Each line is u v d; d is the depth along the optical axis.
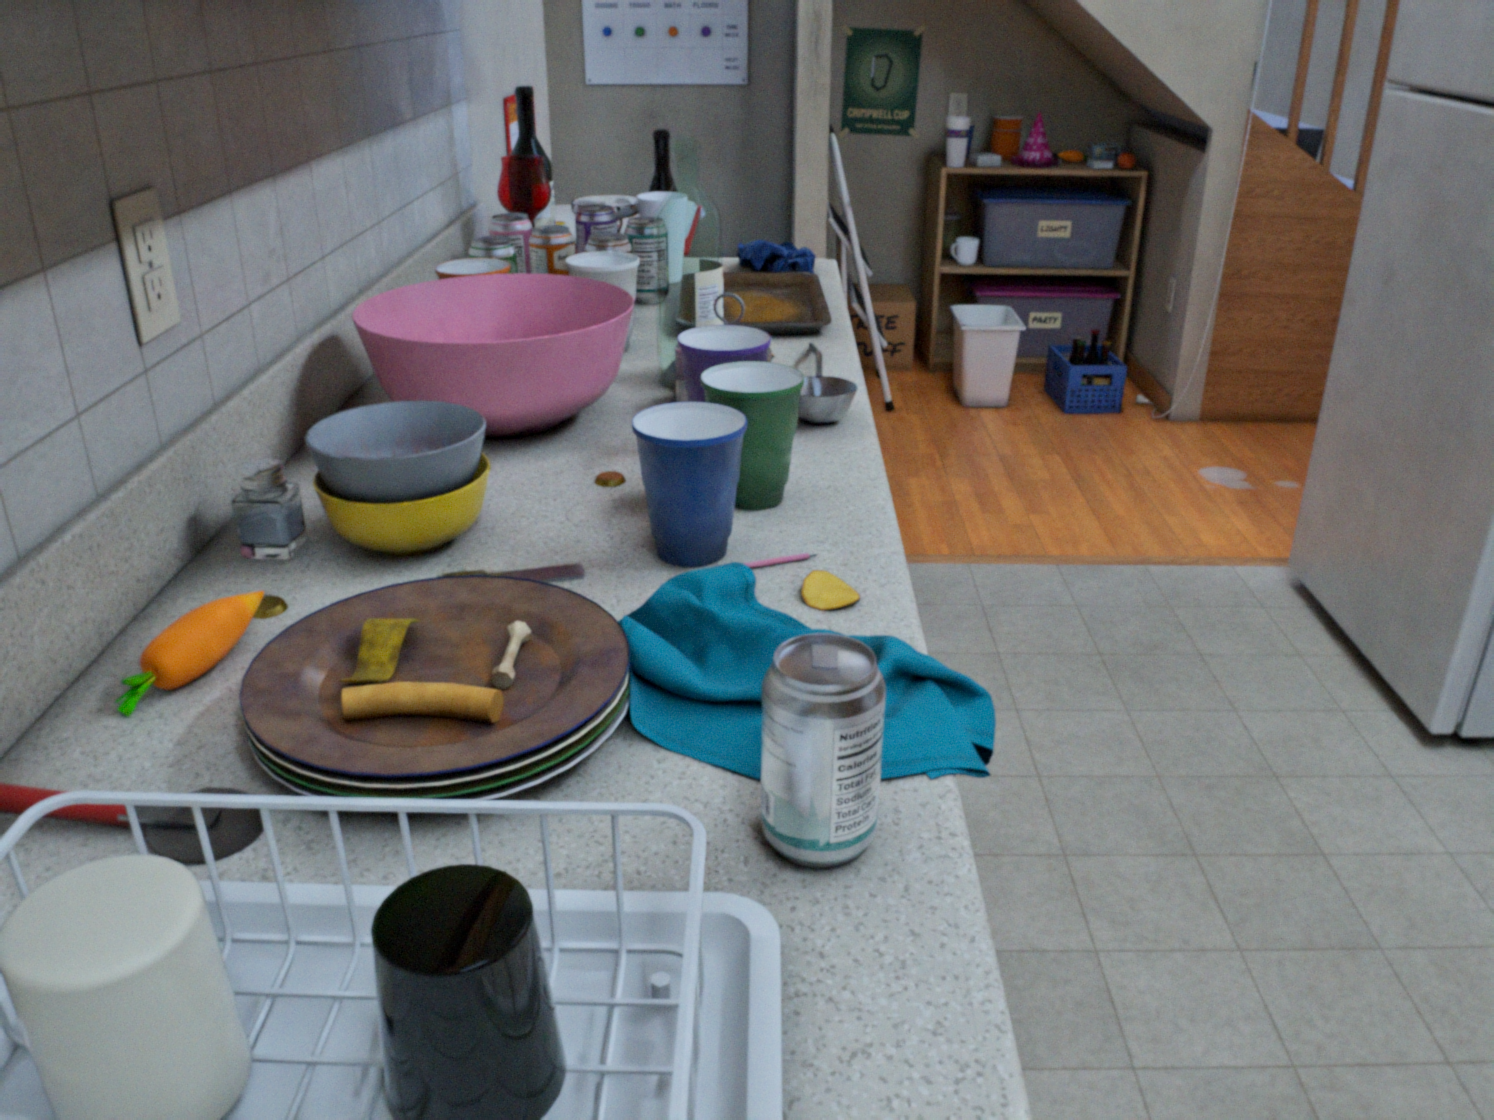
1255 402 4.050
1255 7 3.506
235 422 1.097
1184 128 4.182
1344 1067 1.637
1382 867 2.017
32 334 0.800
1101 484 3.566
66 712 0.803
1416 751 2.325
